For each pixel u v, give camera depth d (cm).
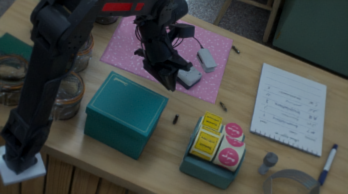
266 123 134.7
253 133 132.7
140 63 138.7
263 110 137.2
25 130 102.0
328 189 127.1
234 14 304.7
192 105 133.9
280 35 276.4
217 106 135.6
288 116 137.9
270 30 290.2
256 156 128.4
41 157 124.7
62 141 118.6
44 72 91.4
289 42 277.7
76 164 118.5
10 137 107.3
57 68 92.3
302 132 135.5
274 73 146.9
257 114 135.9
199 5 302.6
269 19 285.7
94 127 117.7
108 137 118.1
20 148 102.4
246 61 148.5
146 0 99.3
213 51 148.0
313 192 123.0
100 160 117.8
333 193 126.7
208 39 150.6
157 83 135.8
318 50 275.1
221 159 113.3
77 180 126.7
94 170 117.7
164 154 122.7
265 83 143.6
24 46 131.5
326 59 277.5
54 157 122.5
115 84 118.4
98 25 144.1
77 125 122.2
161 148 123.5
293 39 275.5
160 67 117.7
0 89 114.5
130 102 116.2
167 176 119.1
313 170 129.7
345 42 266.1
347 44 266.6
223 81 141.6
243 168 125.3
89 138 120.7
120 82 119.1
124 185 118.0
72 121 122.6
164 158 122.0
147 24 110.1
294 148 132.7
